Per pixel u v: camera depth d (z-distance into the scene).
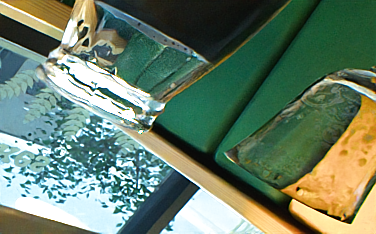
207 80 1.205
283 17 1.107
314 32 1.064
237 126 1.148
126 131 1.303
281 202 1.083
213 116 1.186
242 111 1.165
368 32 1.000
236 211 1.102
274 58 1.123
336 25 1.038
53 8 1.283
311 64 1.061
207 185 1.150
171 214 1.943
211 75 1.200
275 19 1.118
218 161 1.171
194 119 1.215
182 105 1.239
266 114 1.109
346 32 1.025
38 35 1.387
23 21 1.294
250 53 1.146
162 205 1.934
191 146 1.222
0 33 1.347
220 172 1.194
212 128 1.185
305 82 1.065
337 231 0.998
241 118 1.146
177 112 1.246
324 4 1.057
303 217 1.043
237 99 1.158
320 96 0.384
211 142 1.189
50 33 1.336
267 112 1.108
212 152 1.200
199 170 1.169
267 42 1.124
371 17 0.999
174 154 1.213
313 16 1.071
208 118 1.193
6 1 1.232
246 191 1.136
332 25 1.043
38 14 1.277
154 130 1.280
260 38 1.135
